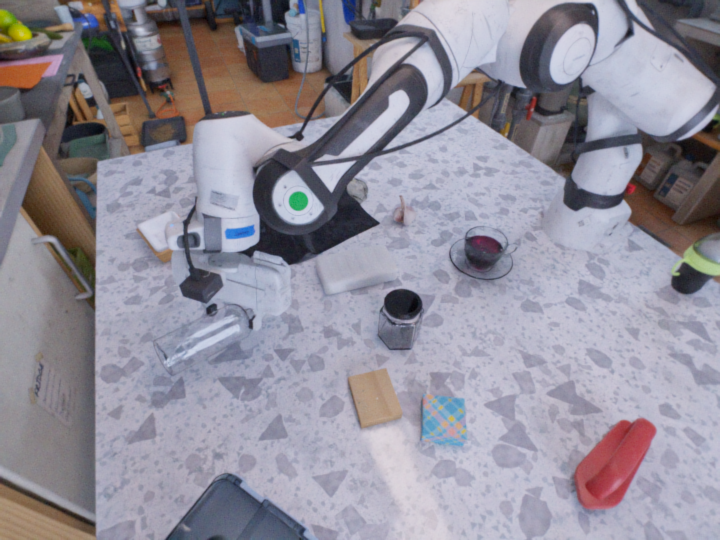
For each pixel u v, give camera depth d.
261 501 0.517
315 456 0.580
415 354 0.705
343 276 0.790
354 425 0.614
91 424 0.891
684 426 0.615
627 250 0.906
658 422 0.620
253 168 0.520
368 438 0.600
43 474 0.671
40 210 1.153
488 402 0.642
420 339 0.728
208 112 1.152
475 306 0.784
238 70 3.805
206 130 0.481
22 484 0.621
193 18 5.174
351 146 0.456
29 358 0.728
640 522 0.522
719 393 0.655
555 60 0.484
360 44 1.956
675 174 2.216
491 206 1.018
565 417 0.625
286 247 0.878
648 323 0.758
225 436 0.599
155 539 0.505
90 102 2.700
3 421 0.611
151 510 0.528
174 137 2.832
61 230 1.218
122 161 1.158
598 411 0.632
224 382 0.662
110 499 0.536
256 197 0.461
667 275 0.850
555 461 0.578
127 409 0.627
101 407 0.628
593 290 0.817
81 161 1.849
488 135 1.294
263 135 0.514
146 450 0.583
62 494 0.708
